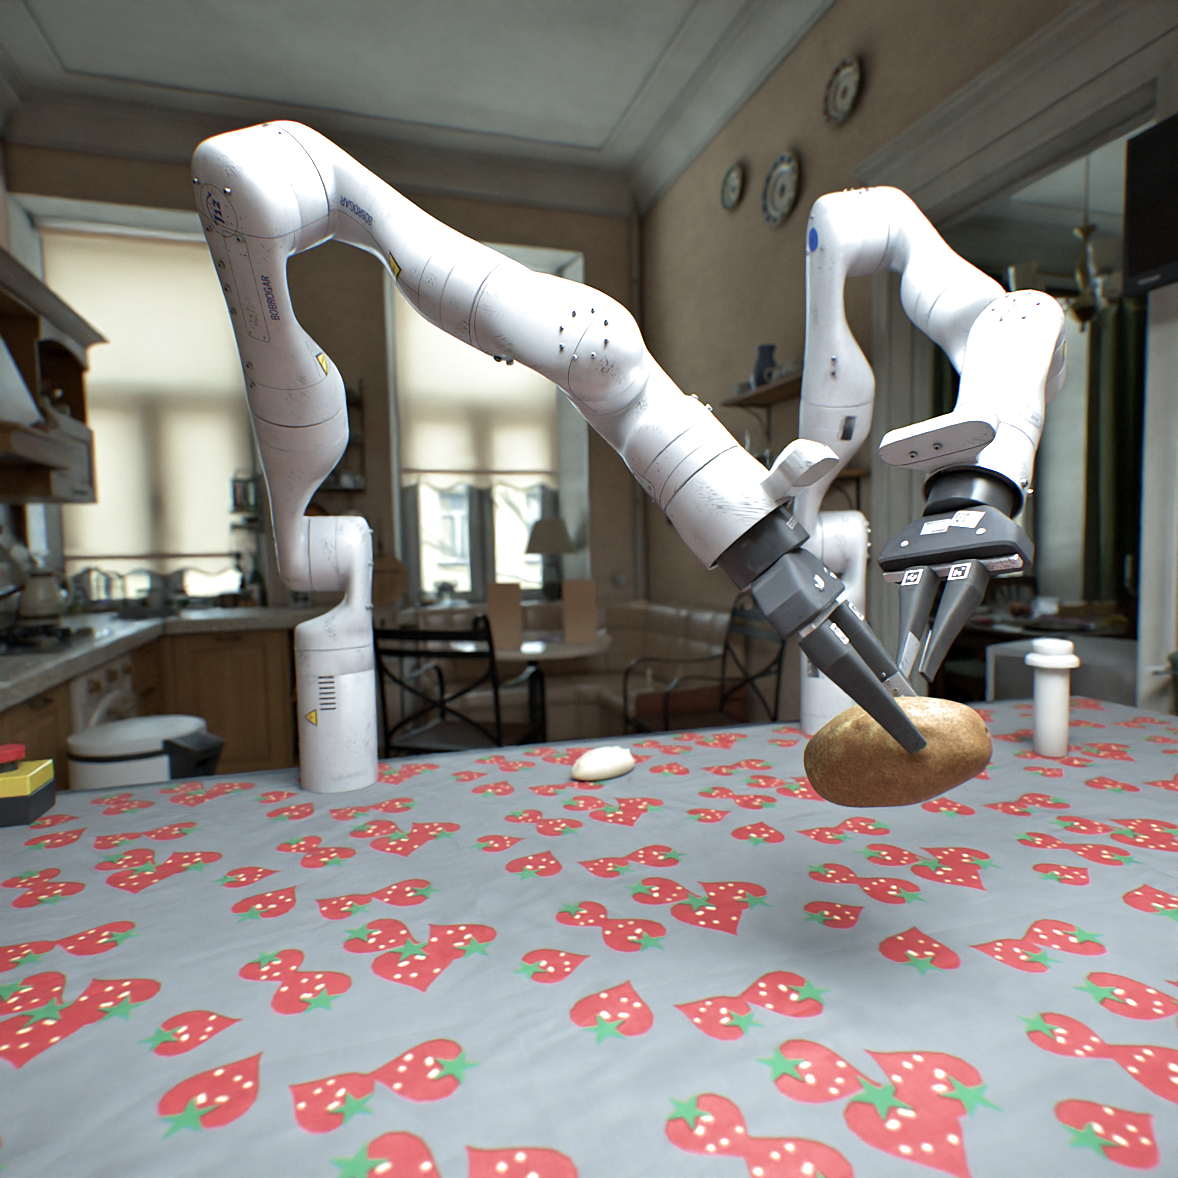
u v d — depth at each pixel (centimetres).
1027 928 56.4
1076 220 514.2
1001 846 71.2
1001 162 208.6
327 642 89.4
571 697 396.7
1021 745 105.1
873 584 265.3
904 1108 39.0
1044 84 195.7
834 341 92.8
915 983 49.7
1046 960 52.2
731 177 347.4
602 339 50.5
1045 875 65.1
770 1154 36.2
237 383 421.4
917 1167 35.4
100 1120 39.4
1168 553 170.6
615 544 461.5
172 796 90.9
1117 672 207.0
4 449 231.7
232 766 360.6
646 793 88.1
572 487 470.7
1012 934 55.6
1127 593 556.2
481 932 57.3
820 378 96.3
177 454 414.4
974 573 54.6
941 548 57.1
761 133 325.0
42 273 397.1
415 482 453.5
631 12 302.7
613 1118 38.7
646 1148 36.7
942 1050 43.3
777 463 47.3
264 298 63.3
